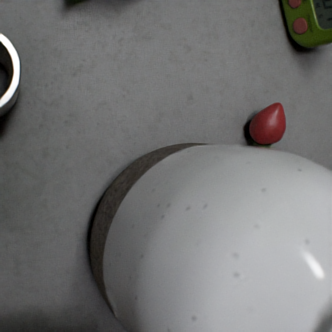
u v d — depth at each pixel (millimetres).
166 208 140
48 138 219
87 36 224
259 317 109
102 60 228
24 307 218
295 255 112
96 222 198
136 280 137
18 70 170
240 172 134
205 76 251
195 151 174
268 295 110
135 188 175
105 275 173
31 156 216
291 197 121
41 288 221
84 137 226
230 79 257
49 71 218
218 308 112
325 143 288
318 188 125
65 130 222
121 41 231
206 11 249
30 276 219
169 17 241
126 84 233
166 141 244
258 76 265
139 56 235
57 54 219
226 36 255
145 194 162
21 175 215
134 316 140
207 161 152
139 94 236
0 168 211
